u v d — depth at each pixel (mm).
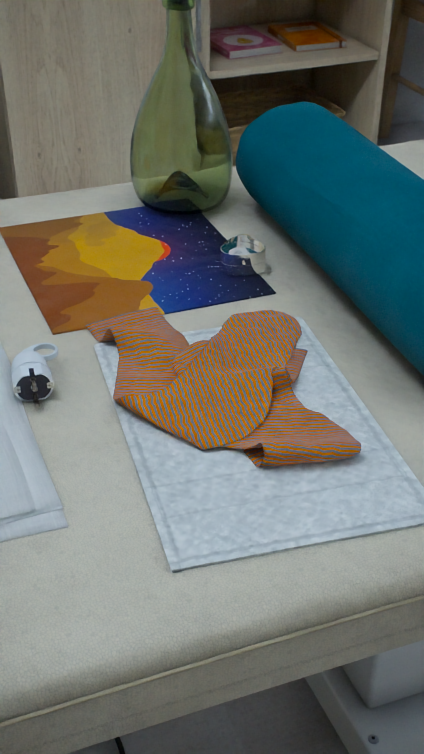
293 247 1042
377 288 830
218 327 899
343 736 1186
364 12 2567
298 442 725
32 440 757
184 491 707
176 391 778
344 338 888
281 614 623
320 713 1278
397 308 802
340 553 658
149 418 766
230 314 924
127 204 1133
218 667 621
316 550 661
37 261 1009
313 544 664
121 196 1152
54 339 885
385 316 825
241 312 927
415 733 1140
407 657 1129
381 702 1163
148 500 699
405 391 818
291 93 2849
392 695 1163
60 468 732
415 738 1134
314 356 858
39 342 881
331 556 656
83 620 609
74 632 601
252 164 1052
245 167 1071
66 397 809
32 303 940
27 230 1070
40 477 720
